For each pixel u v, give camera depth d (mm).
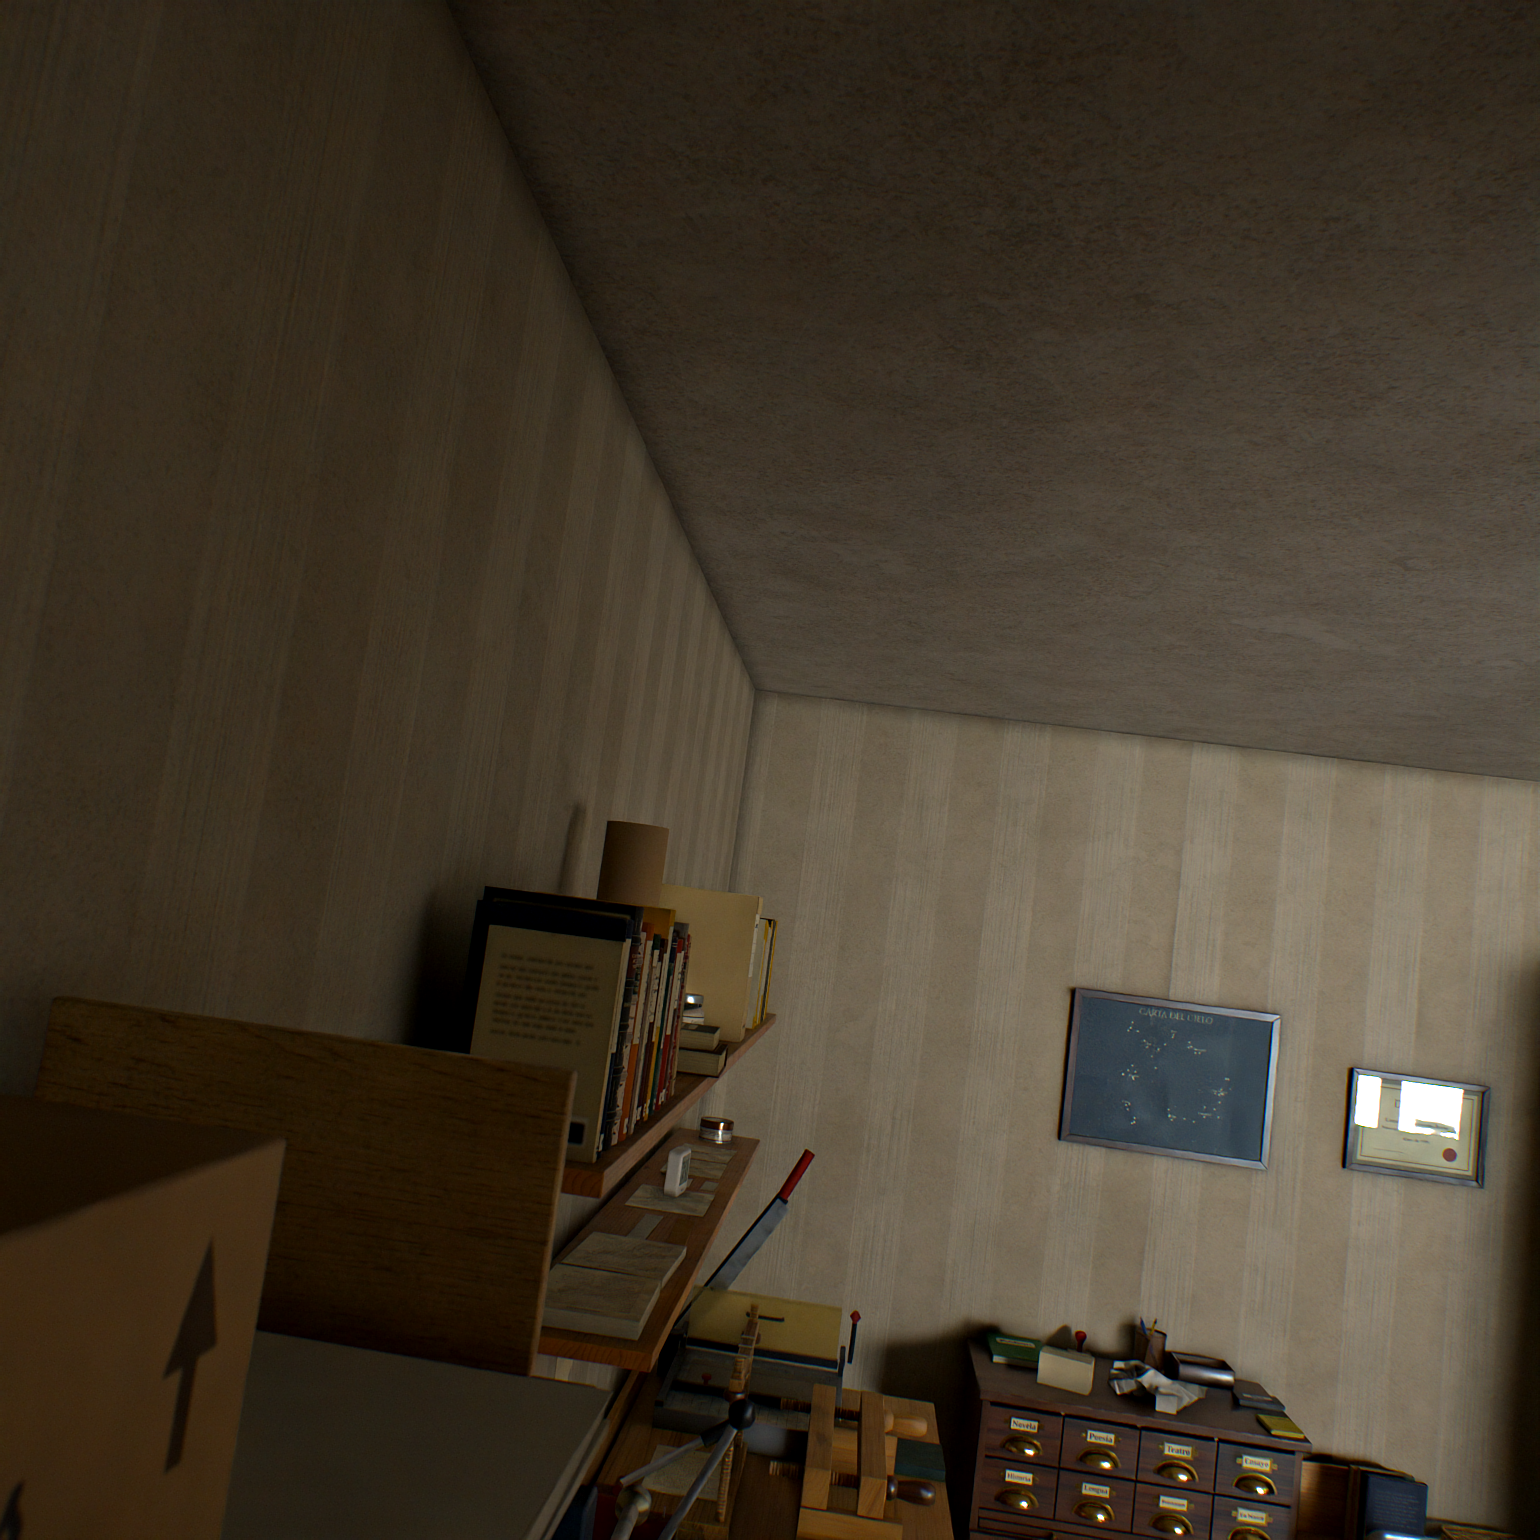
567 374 1541
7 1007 663
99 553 693
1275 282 1314
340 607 998
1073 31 996
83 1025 670
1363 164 1109
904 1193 3849
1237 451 1745
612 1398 2874
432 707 1224
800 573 2639
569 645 1705
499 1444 516
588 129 1207
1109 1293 3773
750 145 1199
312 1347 592
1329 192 1154
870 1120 3881
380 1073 656
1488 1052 3775
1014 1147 3841
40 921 681
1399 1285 3718
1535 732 3200
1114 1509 3302
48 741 670
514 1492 476
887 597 2737
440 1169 648
